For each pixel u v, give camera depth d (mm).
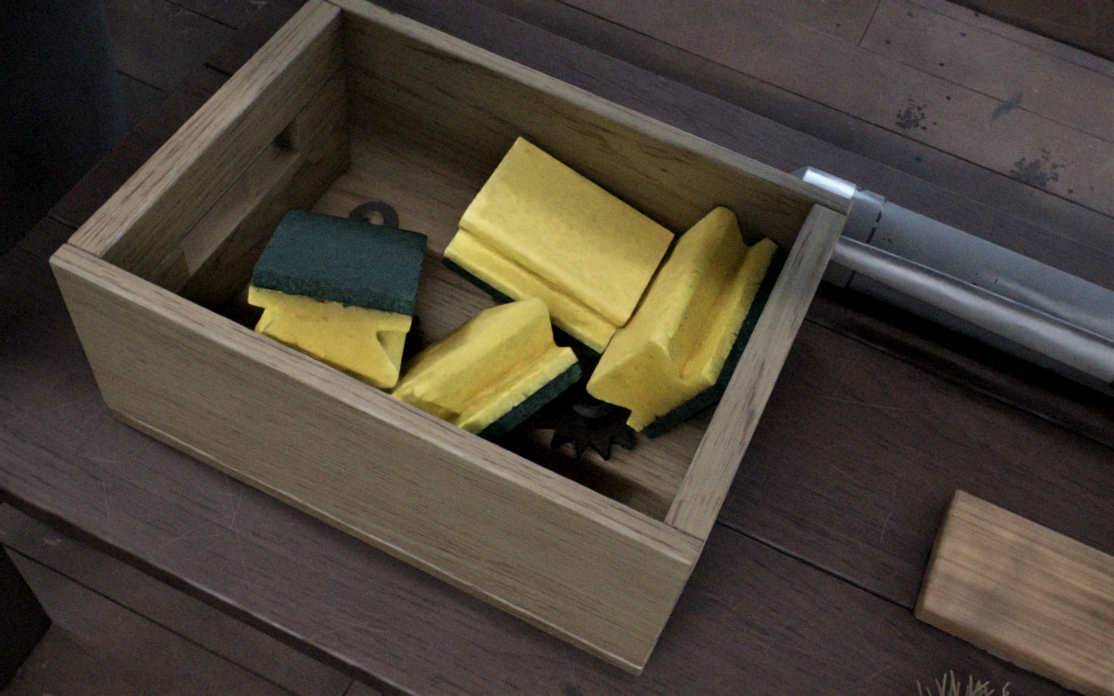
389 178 696
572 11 1135
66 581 747
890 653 571
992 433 655
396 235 577
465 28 800
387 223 671
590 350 610
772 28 1154
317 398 476
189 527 566
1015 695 565
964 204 758
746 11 1165
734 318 558
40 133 781
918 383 669
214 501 576
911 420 653
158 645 731
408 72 619
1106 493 640
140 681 716
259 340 479
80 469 577
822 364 669
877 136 1082
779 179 568
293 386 477
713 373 538
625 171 603
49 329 622
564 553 483
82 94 812
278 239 533
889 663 567
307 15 597
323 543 569
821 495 618
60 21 754
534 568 507
